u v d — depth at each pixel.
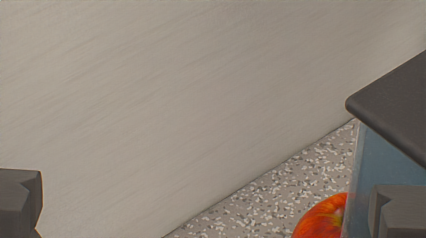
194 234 0.766
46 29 0.593
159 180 0.732
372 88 0.462
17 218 0.143
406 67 0.471
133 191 0.720
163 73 0.676
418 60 0.474
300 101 0.792
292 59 0.757
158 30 0.652
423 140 0.443
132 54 0.648
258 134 0.779
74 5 0.597
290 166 0.810
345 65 0.805
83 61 0.625
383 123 0.449
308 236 0.698
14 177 0.153
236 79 0.728
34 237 0.161
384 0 0.792
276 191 0.794
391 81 0.465
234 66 0.719
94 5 0.606
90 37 0.618
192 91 0.704
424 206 0.149
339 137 0.831
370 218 0.158
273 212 0.781
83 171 0.677
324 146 0.825
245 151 0.780
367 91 0.460
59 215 0.684
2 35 0.574
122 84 0.657
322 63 0.784
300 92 0.785
